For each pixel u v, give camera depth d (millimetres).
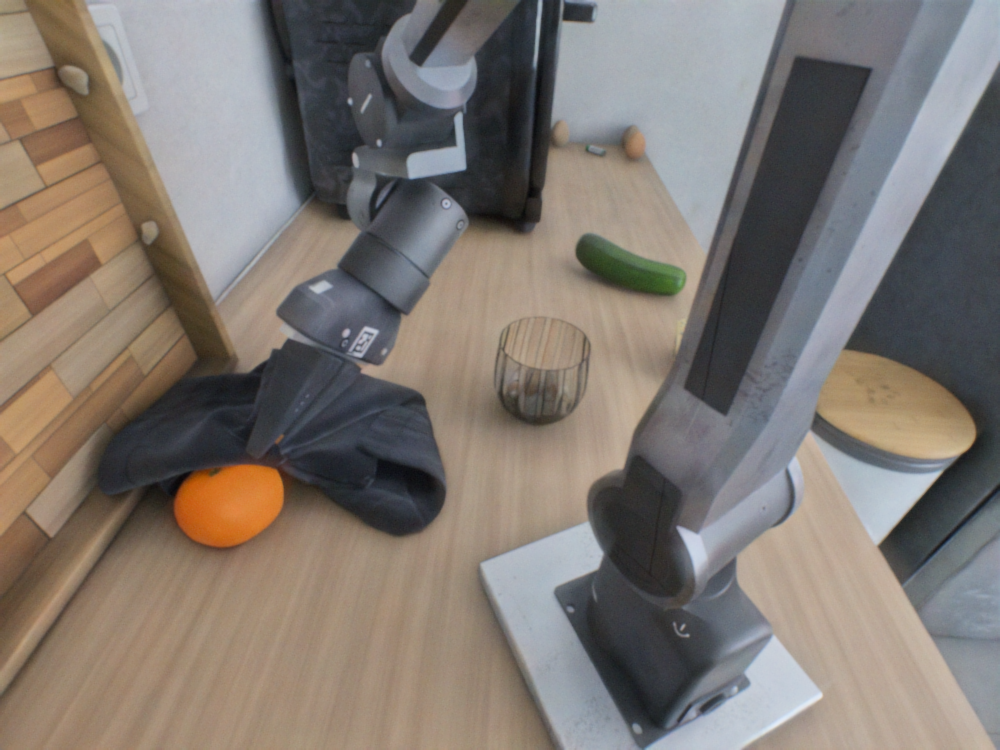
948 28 112
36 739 277
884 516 1025
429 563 367
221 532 343
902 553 1199
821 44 127
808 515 416
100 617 327
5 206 324
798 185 142
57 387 358
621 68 1121
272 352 484
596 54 1108
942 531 1098
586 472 439
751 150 149
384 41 307
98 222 393
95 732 281
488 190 748
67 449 366
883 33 117
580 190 967
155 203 415
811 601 359
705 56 1100
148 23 472
